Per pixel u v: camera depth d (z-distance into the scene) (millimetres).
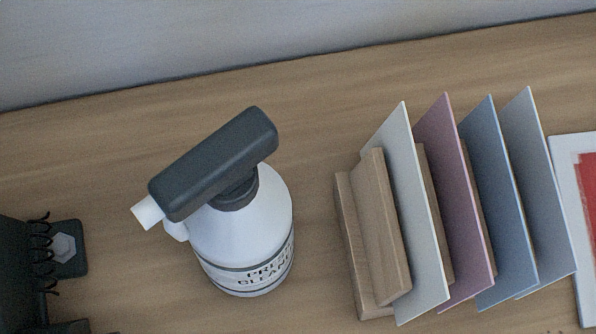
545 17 727
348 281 656
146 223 438
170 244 666
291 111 697
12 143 691
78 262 650
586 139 679
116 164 685
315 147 688
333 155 686
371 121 694
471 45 713
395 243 569
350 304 651
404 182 570
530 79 704
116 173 683
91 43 629
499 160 574
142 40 640
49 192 678
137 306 652
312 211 673
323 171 682
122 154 687
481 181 600
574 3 710
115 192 678
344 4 646
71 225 658
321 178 680
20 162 686
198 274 659
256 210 510
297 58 712
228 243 521
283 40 684
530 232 603
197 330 646
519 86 702
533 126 587
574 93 700
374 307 606
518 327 645
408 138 557
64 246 646
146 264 661
